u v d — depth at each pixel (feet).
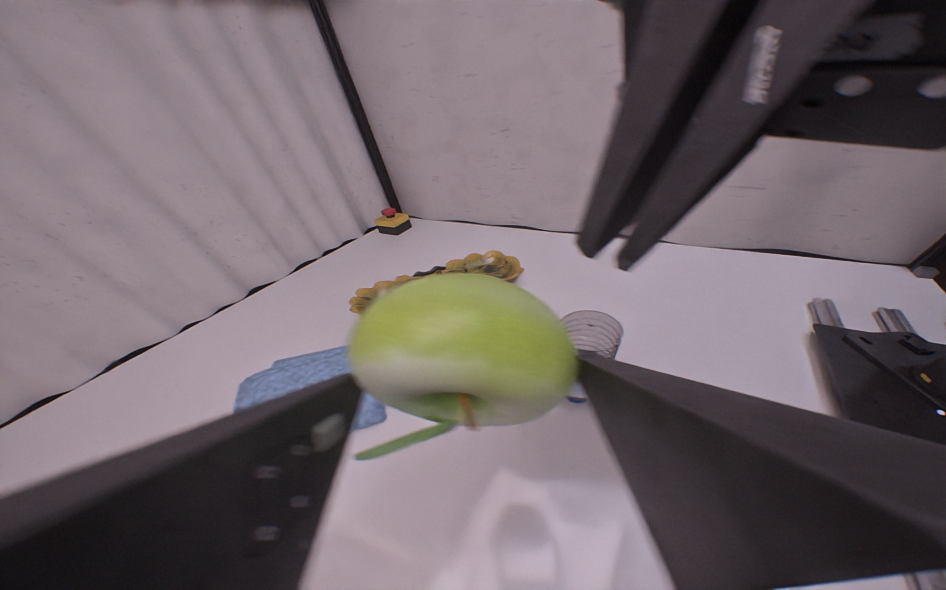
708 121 0.244
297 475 0.249
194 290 2.020
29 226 1.414
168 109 1.680
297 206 2.466
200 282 2.038
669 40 0.247
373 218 3.134
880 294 1.635
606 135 1.994
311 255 2.663
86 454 1.325
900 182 1.593
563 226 2.605
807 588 0.791
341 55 2.277
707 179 0.254
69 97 1.426
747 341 1.466
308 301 2.142
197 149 1.823
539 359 0.294
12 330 1.456
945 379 1.033
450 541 0.947
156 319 1.880
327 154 2.522
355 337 0.315
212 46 1.768
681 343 1.497
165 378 1.658
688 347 1.472
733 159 0.323
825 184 1.736
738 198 1.911
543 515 0.977
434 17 1.917
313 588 0.888
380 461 1.172
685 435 0.177
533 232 2.687
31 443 1.400
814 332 1.470
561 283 2.013
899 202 1.641
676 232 2.237
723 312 1.642
